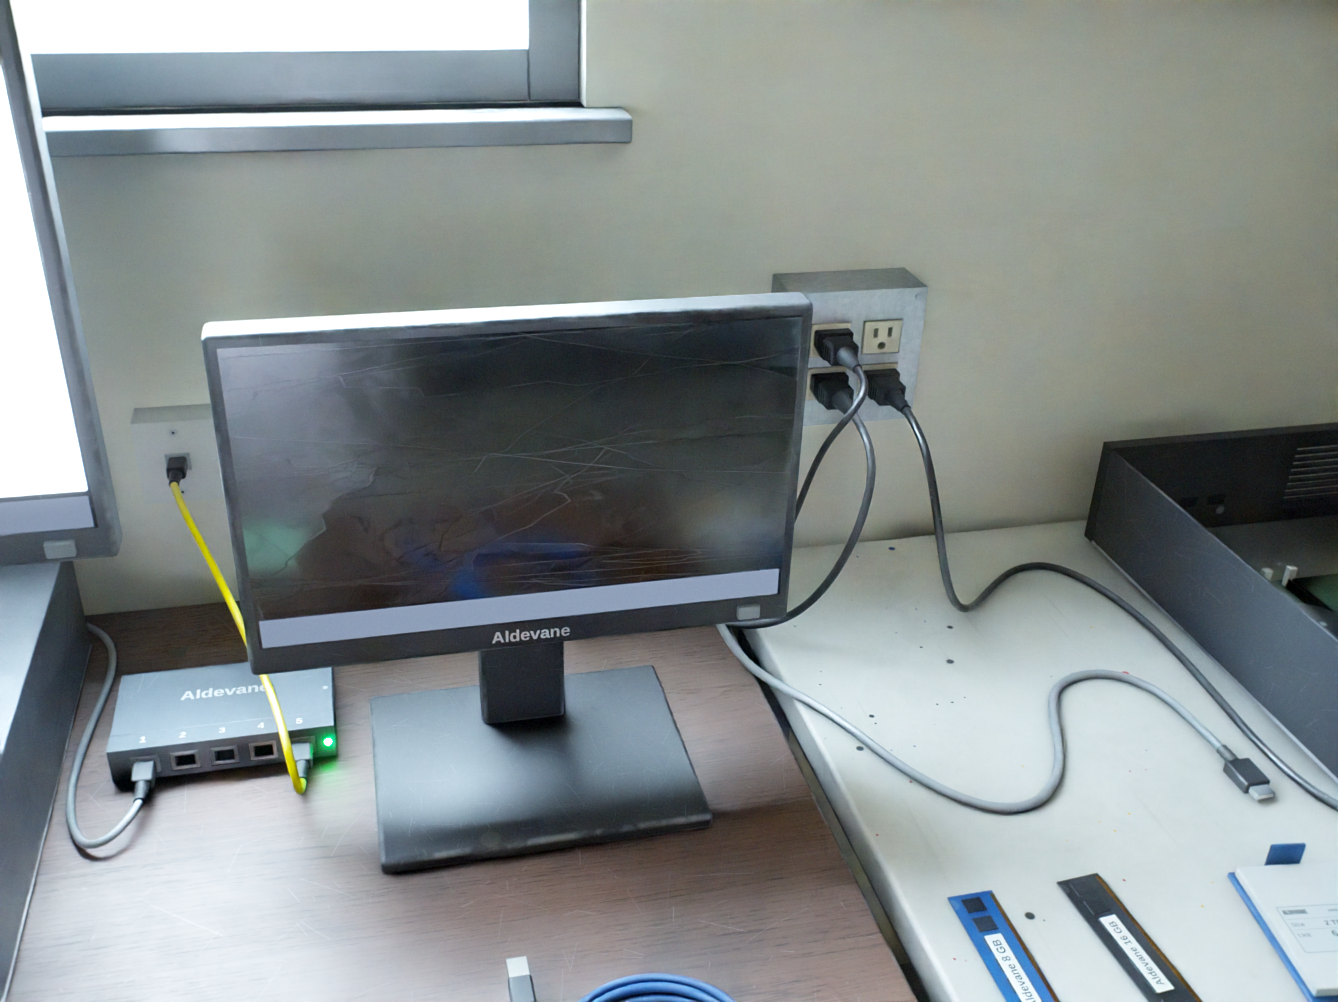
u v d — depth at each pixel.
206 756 0.915
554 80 1.019
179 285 1.000
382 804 0.884
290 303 1.026
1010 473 1.272
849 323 1.092
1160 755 0.975
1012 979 0.781
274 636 0.828
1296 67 1.139
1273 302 1.251
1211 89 1.129
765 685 1.217
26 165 0.653
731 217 1.080
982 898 0.839
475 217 1.029
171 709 0.937
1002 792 0.933
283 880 0.836
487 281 1.056
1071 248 1.170
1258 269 1.229
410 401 0.776
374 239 1.019
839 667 1.060
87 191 0.953
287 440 0.769
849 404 1.064
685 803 0.895
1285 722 0.994
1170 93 1.122
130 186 0.958
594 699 0.993
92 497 0.742
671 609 0.893
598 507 0.840
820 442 1.203
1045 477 1.284
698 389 0.818
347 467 0.786
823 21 1.022
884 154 1.086
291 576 0.811
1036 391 1.234
